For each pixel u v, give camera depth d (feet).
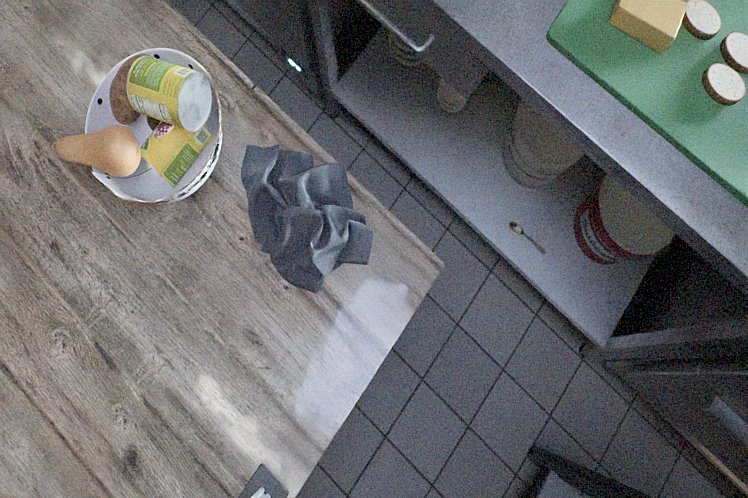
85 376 2.490
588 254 4.682
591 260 4.735
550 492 4.215
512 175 4.846
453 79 3.167
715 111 2.500
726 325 3.052
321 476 4.953
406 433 5.038
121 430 2.437
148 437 2.431
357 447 5.010
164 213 2.664
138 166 2.676
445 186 4.884
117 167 2.305
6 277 2.592
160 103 2.255
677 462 4.981
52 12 2.914
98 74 2.832
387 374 5.157
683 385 3.716
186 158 2.529
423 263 2.611
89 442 2.425
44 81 2.823
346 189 2.678
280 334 2.535
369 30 5.587
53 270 2.600
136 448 2.420
